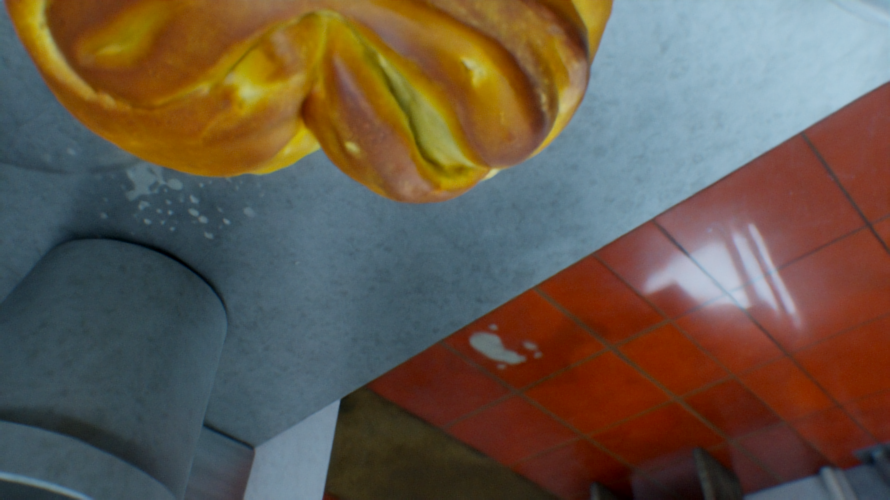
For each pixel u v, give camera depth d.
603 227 0.235
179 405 0.228
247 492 0.364
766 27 0.179
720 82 0.191
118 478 0.188
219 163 0.164
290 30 0.139
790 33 0.179
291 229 0.244
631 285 1.498
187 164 0.168
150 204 0.240
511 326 1.626
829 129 1.172
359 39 0.146
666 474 2.118
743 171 1.250
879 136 1.176
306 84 0.149
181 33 0.136
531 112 0.159
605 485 2.200
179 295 0.249
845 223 1.325
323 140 0.163
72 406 0.194
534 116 0.160
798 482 2.095
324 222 0.241
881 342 1.585
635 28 0.181
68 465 0.180
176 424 0.223
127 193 0.236
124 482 0.190
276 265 0.259
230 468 0.349
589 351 1.679
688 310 1.543
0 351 0.203
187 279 0.257
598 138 0.208
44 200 0.241
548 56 0.150
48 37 0.148
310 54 0.143
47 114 0.213
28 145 0.223
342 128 0.154
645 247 1.406
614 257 1.433
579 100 0.169
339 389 0.320
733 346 1.629
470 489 2.275
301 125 0.162
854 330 1.560
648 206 0.226
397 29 0.140
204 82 0.147
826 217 1.317
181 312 0.246
